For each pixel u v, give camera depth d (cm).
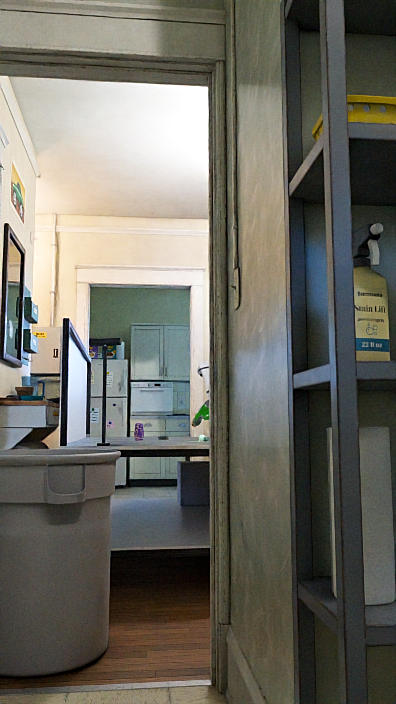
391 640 86.1
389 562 97.2
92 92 358.2
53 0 200.1
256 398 148.8
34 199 434.7
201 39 206.6
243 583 163.8
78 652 199.0
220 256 198.0
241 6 176.0
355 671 84.9
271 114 135.2
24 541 196.3
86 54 202.4
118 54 202.5
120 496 678.1
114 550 282.8
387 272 123.6
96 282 560.0
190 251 576.0
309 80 126.9
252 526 152.2
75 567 200.8
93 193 515.0
